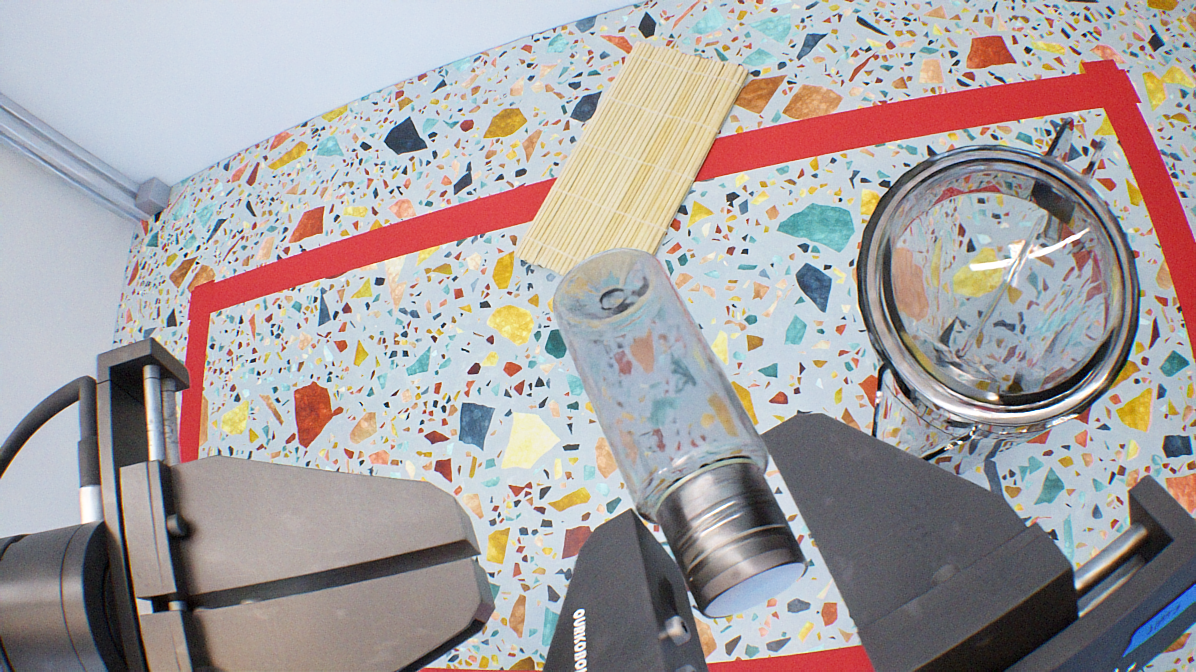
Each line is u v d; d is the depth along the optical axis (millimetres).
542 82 727
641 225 619
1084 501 433
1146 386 437
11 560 140
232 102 790
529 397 616
